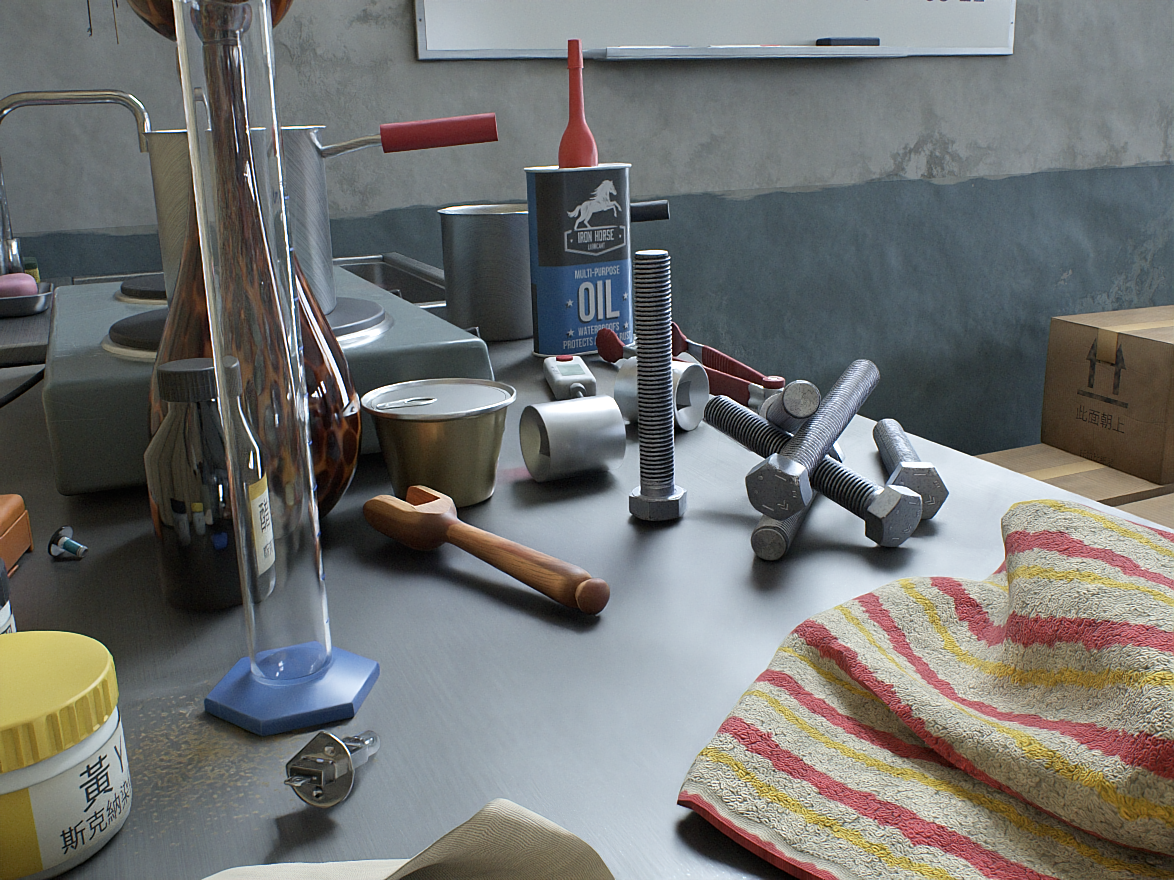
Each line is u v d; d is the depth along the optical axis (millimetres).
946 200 2318
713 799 349
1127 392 2146
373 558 580
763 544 558
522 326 1132
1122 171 2485
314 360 585
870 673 398
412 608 519
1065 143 2405
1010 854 326
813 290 2242
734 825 341
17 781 323
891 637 442
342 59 1798
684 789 356
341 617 512
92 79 1668
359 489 689
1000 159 2348
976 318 2419
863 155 2216
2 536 562
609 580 544
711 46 1987
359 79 1815
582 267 1033
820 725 388
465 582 547
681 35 1995
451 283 1138
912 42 2182
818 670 421
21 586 557
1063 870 320
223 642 490
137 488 700
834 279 2256
